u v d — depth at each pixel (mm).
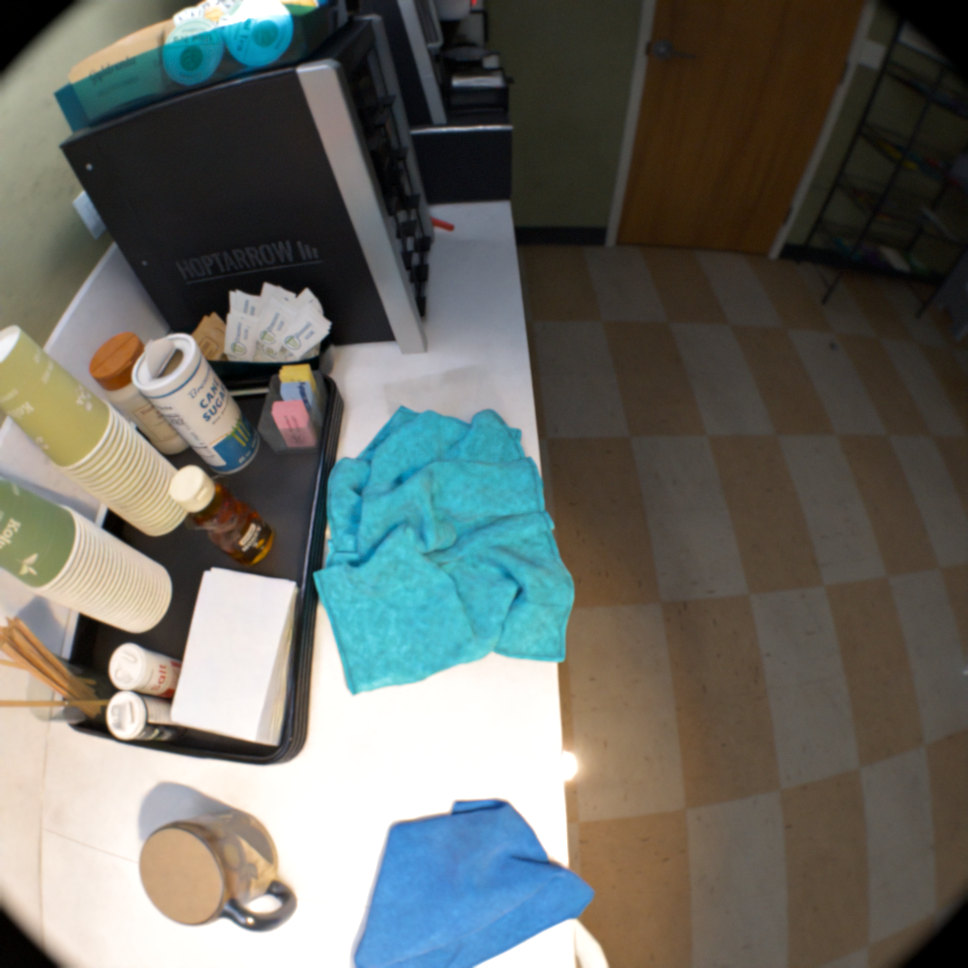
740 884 980
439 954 327
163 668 407
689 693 1255
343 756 424
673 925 945
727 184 1875
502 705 445
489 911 329
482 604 470
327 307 610
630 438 1671
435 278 748
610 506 1547
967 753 1042
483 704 446
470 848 358
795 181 1802
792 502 1528
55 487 483
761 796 1095
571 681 1291
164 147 380
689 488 1568
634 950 920
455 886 343
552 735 430
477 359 657
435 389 632
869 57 1173
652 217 2076
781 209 1953
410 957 325
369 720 441
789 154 1684
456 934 324
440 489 510
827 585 1378
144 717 358
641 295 2042
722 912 947
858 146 1564
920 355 1888
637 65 1423
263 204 464
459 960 326
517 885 342
